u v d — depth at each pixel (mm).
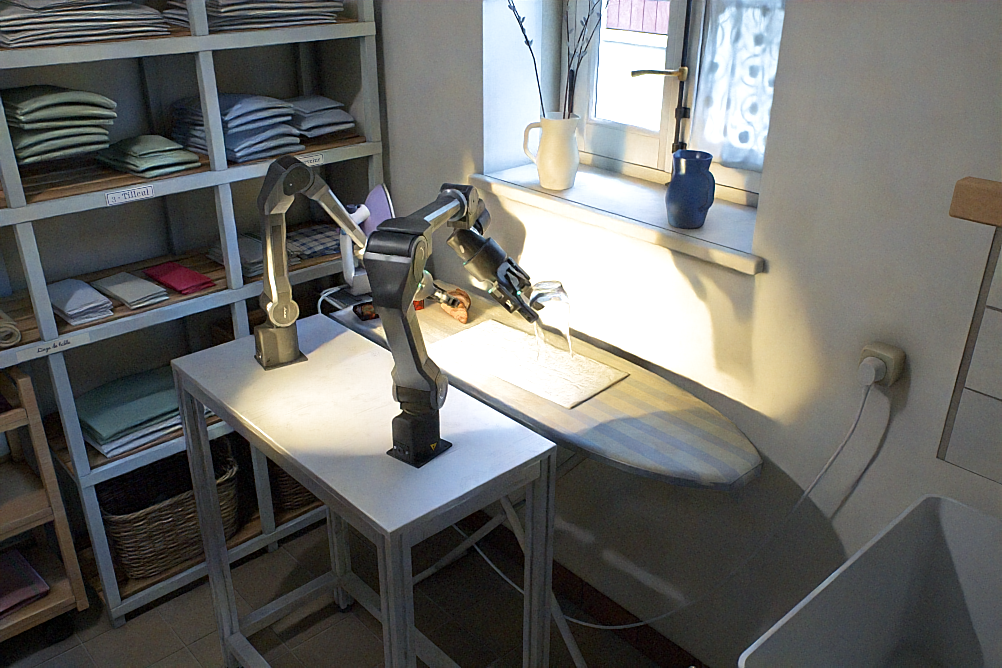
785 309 1721
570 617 2471
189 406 1929
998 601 1482
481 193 2306
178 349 2714
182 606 2512
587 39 2074
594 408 1779
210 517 2062
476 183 2259
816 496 1795
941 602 1557
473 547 2705
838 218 1584
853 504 1737
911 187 1473
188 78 2467
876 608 1488
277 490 2848
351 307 2247
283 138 2349
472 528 2809
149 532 2446
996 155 1363
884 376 1562
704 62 1987
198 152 2370
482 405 1730
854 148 1525
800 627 1283
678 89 2063
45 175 2172
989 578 1484
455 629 2429
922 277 1503
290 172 1723
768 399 1814
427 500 1448
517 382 1871
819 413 1733
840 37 1488
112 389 2449
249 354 1931
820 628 1338
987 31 1324
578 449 1675
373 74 2414
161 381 2490
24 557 2500
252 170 2259
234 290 2336
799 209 1636
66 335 2082
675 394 1832
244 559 2694
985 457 1514
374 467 1535
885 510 1688
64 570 2450
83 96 1980
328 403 1737
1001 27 1309
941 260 1471
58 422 2469
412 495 1461
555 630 2427
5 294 2292
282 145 2390
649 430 1703
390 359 1909
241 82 2574
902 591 1558
